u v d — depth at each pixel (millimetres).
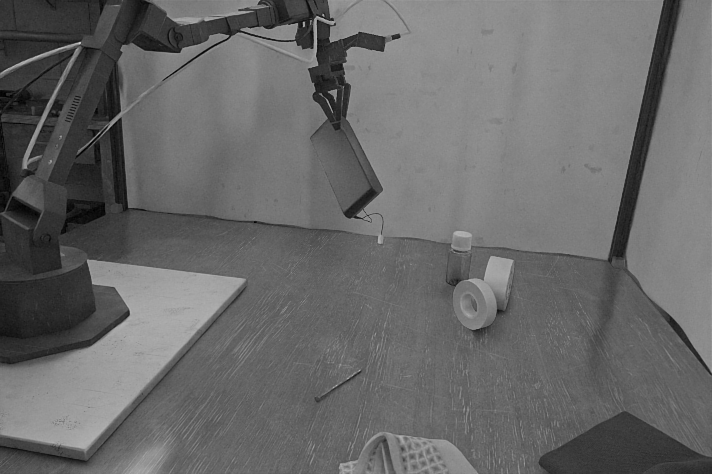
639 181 1058
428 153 1130
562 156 1086
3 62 3051
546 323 832
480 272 1017
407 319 818
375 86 1096
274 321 787
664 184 944
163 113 1188
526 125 1082
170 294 820
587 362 729
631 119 1040
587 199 1105
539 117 1068
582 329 820
